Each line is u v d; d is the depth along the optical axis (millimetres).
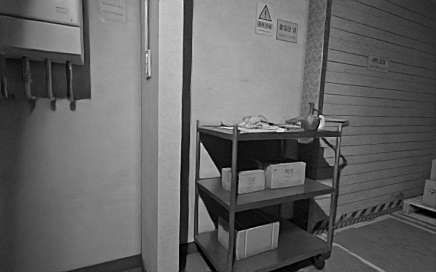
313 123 1268
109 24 1191
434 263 1524
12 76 1049
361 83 1964
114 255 1340
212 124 1514
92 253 1287
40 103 1105
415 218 2175
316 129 1295
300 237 1517
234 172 1054
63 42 901
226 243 1358
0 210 1087
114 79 1232
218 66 1484
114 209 1310
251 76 1601
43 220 1167
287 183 1376
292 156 1857
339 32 1809
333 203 1392
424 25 2339
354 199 2040
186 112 1427
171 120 974
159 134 959
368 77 1995
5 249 1113
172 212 1025
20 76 1061
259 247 1326
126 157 1305
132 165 1324
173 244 1046
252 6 1539
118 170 1295
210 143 1524
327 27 1645
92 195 1252
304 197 1275
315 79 1712
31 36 856
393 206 2340
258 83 1632
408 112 2317
